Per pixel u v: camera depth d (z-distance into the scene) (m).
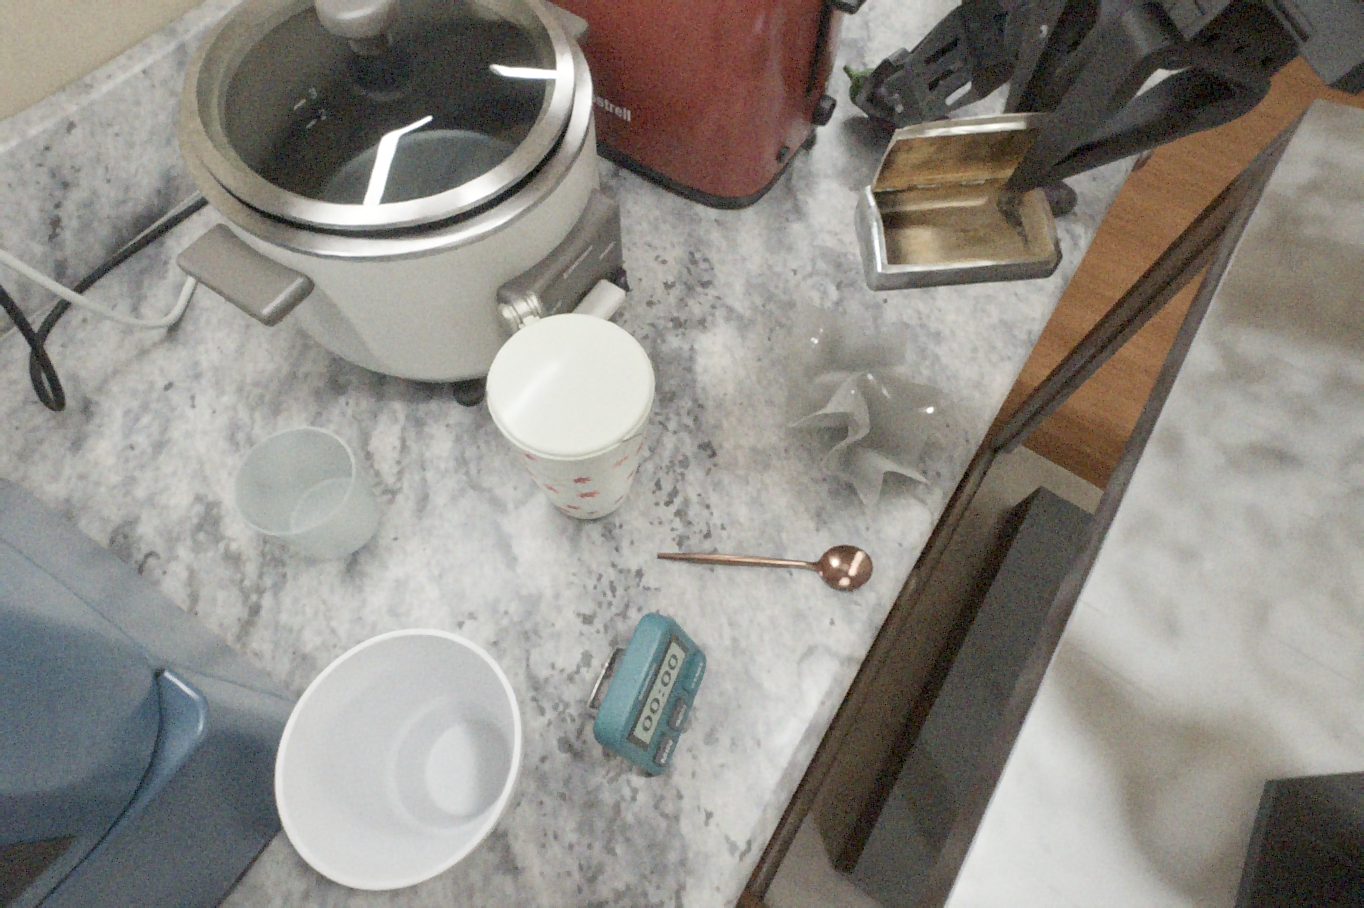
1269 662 0.535
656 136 0.589
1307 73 2.055
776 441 0.537
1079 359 1.130
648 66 0.541
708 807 0.437
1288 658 0.536
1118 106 0.249
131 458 0.517
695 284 0.594
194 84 0.419
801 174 0.646
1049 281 0.604
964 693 1.113
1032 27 0.282
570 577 0.491
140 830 0.292
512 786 0.310
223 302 0.572
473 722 0.448
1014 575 1.191
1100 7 0.463
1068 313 1.714
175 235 0.597
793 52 0.518
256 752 0.337
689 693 0.444
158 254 0.589
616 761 0.446
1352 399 0.627
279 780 0.308
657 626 0.405
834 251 0.612
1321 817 0.488
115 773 0.270
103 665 0.272
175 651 0.336
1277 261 0.686
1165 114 0.261
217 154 0.398
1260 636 0.542
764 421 0.544
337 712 0.346
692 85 0.533
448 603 0.482
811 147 0.659
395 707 0.389
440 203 0.391
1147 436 0.615
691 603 0.486
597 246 0.476
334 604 0.480
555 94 0.425
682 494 0.518
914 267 0.307
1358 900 0.470
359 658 0.335
